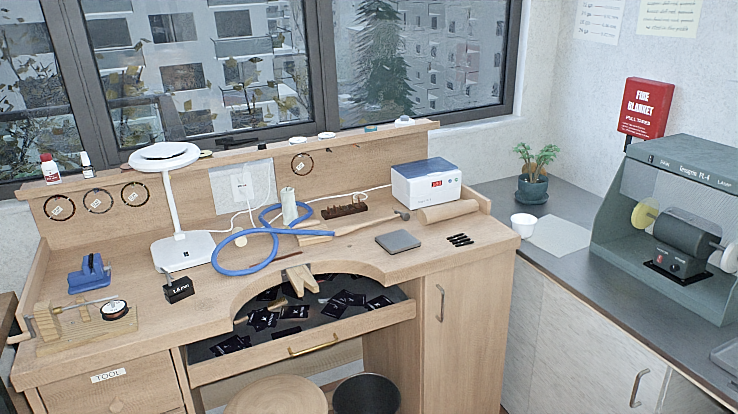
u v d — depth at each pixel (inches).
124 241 60.07
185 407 53.36
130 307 46.94
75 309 48.03
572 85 77.38
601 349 53.65
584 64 74.42
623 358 51.04
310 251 56.33
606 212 60.21
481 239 57.38
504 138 81.55
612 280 55.94
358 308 60.61
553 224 68.26
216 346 55.31
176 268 53.12
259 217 62.26
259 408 58.60
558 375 61.33
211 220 64.34
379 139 70.47
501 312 62.61
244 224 62.98
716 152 53.86
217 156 61.01
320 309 60.71
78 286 50.76
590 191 78.45
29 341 44.01
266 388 61.29
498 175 84.09
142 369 46.26
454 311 59.08
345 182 70.91
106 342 43.51
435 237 58.19
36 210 56.23
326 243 57.85
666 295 52.88
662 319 49.62
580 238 64.57
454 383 64.24
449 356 61.82
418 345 60.58
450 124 78.57
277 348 52.60
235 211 66.51
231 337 56.59
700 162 51.44
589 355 55.55
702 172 49.80
